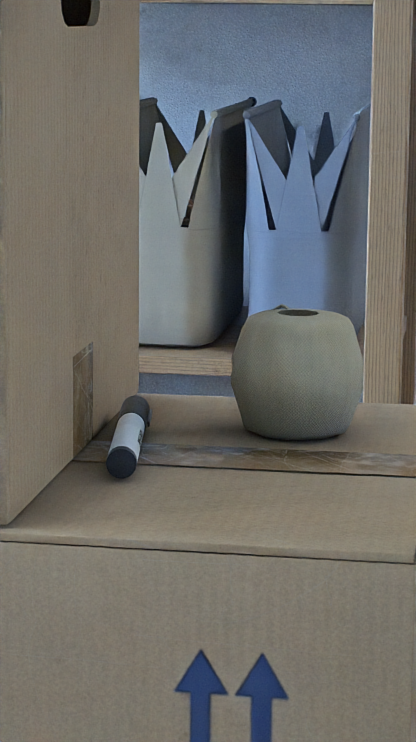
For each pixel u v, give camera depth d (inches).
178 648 34.29
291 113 95.62
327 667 33.91
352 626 33.70
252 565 33.78
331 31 94.56
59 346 38.13
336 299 82.52
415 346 94.74
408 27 77.94
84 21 45.12
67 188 38.30
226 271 86.70
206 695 34.36
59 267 37.87
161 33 95.90
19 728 35.06
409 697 33.78
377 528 34.91
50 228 36.99
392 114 78.68
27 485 35.95
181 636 34.24
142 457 40.09
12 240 34.15
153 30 95.94
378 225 79.62
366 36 94.34
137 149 45.44
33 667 34.80
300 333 41.07
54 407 37.90
